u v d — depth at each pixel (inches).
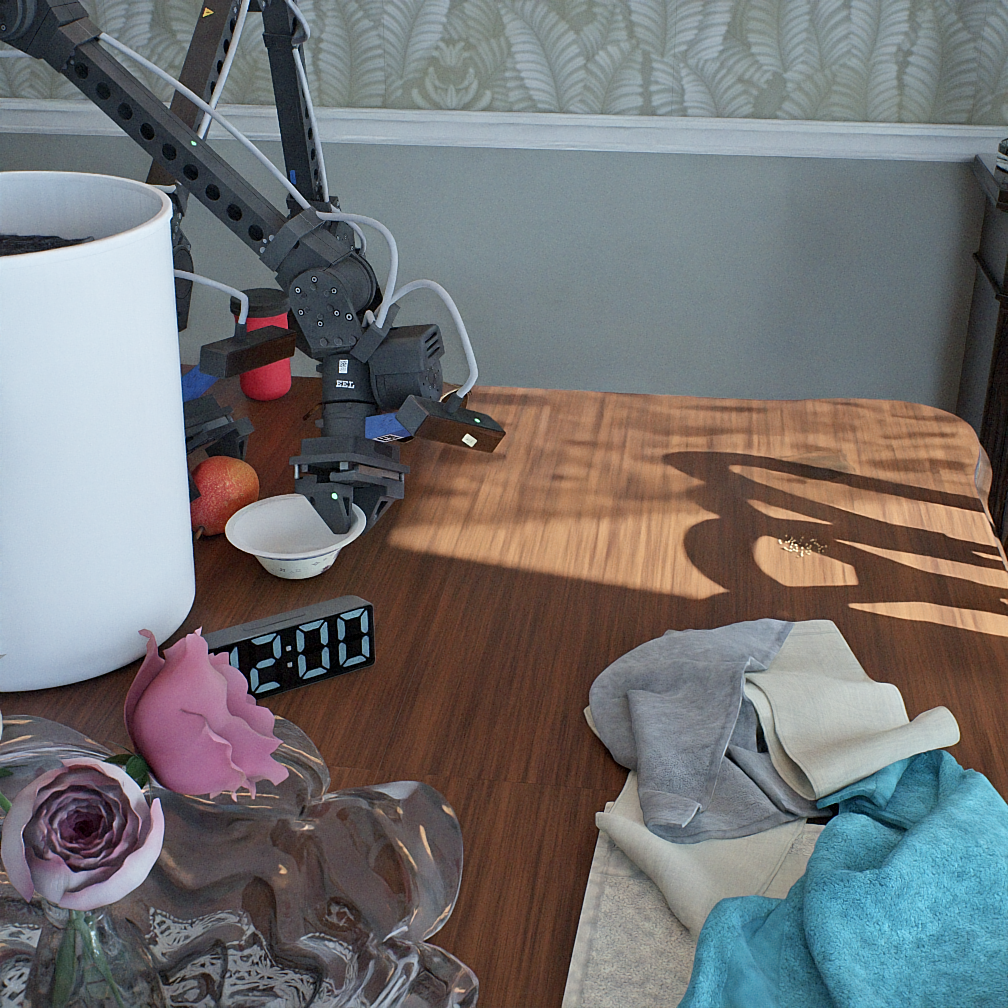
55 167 112.92
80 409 43.24
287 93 68.41
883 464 63.42
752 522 58.21
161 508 47.16
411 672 48.01
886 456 64.20
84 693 46.83
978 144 102.44
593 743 44.37
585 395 70.85
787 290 109.12
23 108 110.37
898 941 35.00
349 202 110.88
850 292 108.53
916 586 53.42
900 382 110.93
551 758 43.67
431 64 105.68
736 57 102.58
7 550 44.05
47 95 110.58
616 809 41.02
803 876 37.41
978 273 104.32
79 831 24.83
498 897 38.07
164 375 46.03
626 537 56.98
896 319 108.92
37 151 112.57
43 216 50.55
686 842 39.43
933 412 68.93
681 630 50.51
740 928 35.24
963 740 44.56
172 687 27.43
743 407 69.46
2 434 42.43
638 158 106.49
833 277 108.23
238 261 114.13
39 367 42.02
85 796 24.78
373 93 107.14
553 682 47.48
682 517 58.61
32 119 111.16
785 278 108.76
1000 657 48.94
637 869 38.83
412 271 112.52
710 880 37.33
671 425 67.40
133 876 25.08
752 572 54.38
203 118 57.21
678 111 104.69
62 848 24.46
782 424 67.54
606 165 107.03
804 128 103.15
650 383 113.73
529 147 107.06
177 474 47.99
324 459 52.85
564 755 43.81
